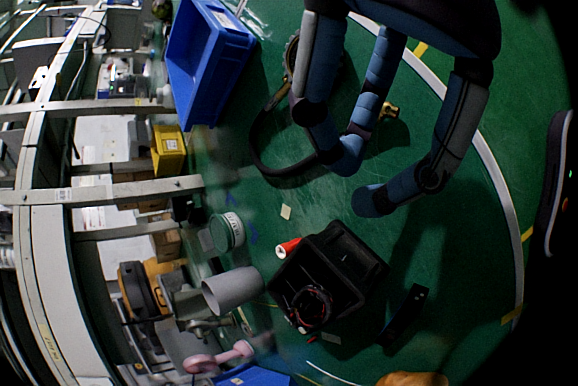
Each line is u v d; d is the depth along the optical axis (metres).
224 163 0.421
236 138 0.377
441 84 0.112
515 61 0.212
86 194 0.361
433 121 0.122
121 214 2.938
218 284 0.297
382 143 0.165
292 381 0.227
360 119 0.119
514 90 0.250
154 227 0.712
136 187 0.434
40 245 0.234
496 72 0.320
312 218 0.239
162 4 0.760
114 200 0.396
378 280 0.135
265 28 0.290
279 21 0.264
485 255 0.063
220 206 0.451
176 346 0.548
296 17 0.237
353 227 0.191
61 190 0.331
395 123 0.153
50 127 0.464
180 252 0.865
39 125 0.380
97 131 3.644
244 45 0.307
